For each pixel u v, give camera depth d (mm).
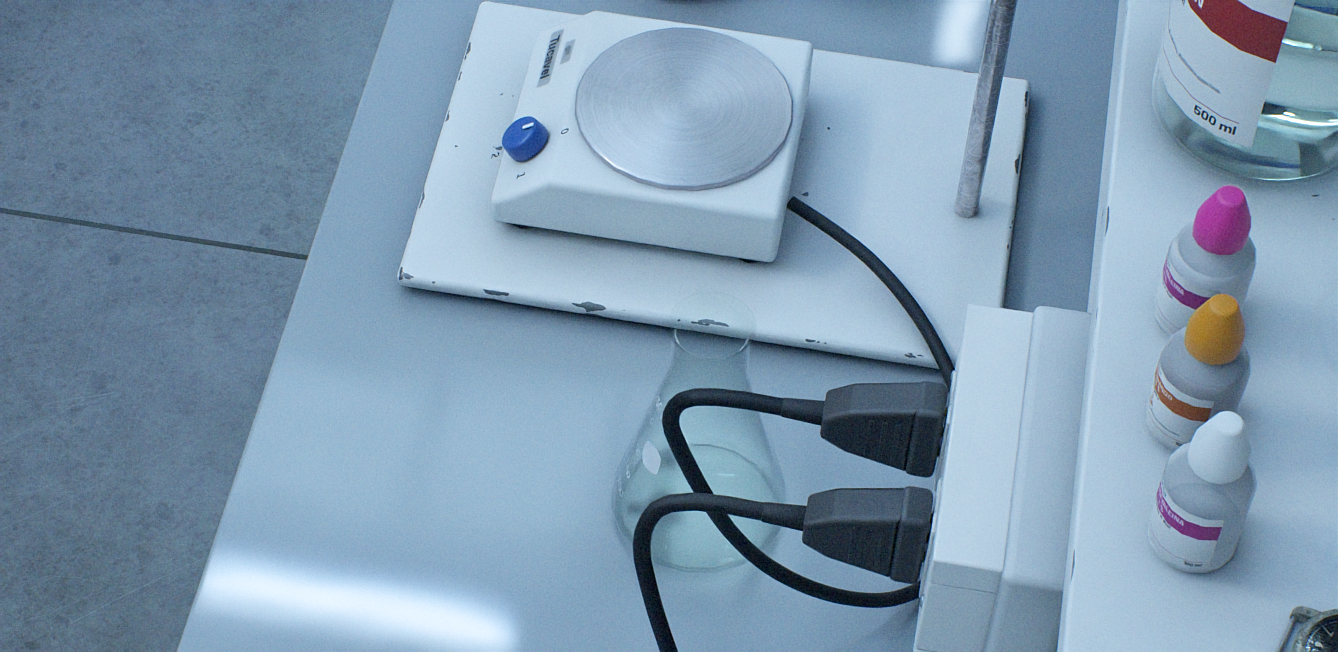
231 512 1300
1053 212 1432
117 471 2406
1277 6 982
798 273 1383
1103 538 956
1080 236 1422
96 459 2413
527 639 1262
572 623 1268
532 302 1372
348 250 1402
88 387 2461
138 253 2558
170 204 2596
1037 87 1486
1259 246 1040
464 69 1463
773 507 1028
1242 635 933
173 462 2413
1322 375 1003
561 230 1386
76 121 2657
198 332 2503
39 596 2324
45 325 2503
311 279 1389
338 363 1357
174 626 2310
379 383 1350
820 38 1504
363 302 1381
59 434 2428
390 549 1290
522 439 1332
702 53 1410
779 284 1378
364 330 1370
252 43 2728
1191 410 955
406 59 1485
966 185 1390
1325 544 957
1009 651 1005
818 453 1332
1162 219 1047
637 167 1360
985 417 1014
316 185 2616
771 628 1270
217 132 2654
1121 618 936
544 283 1374
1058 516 985
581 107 1384
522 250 1387
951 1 1525
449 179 1415
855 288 1378
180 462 2414
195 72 2702
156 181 2613
